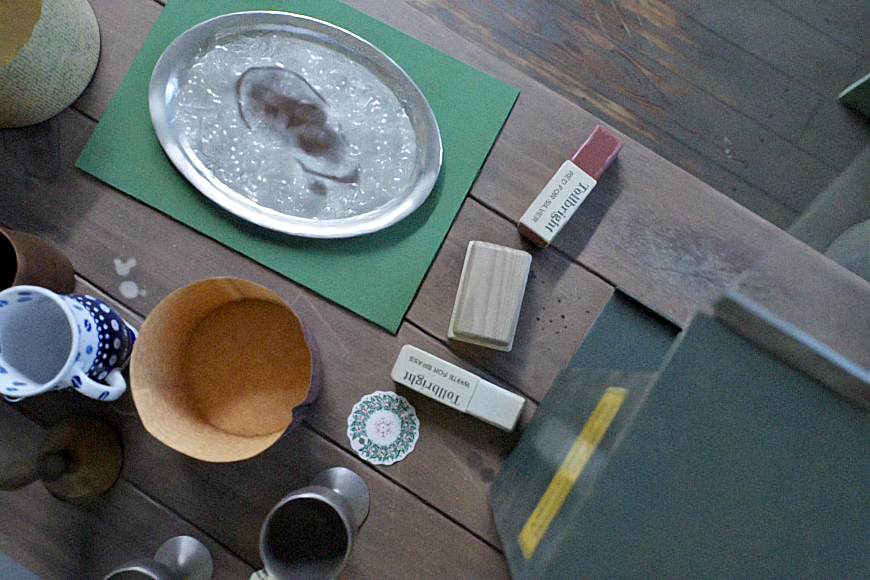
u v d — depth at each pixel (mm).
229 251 672
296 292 667
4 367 559
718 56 1613
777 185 1584
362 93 679
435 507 648
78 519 650
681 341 357
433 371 630
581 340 660
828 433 352
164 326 612
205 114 678
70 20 628
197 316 659
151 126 679
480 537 645
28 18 693
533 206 643
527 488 489
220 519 649
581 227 670
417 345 661
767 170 1587
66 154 682
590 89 1609
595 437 396
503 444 652
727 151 1592
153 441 656
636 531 349
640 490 351
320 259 666
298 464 653
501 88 679
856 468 351
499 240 670
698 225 669
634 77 1610
